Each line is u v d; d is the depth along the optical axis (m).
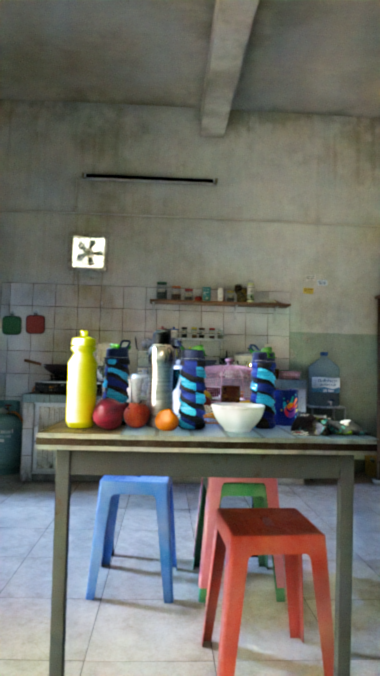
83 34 3.512
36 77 4.069
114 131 4.450
